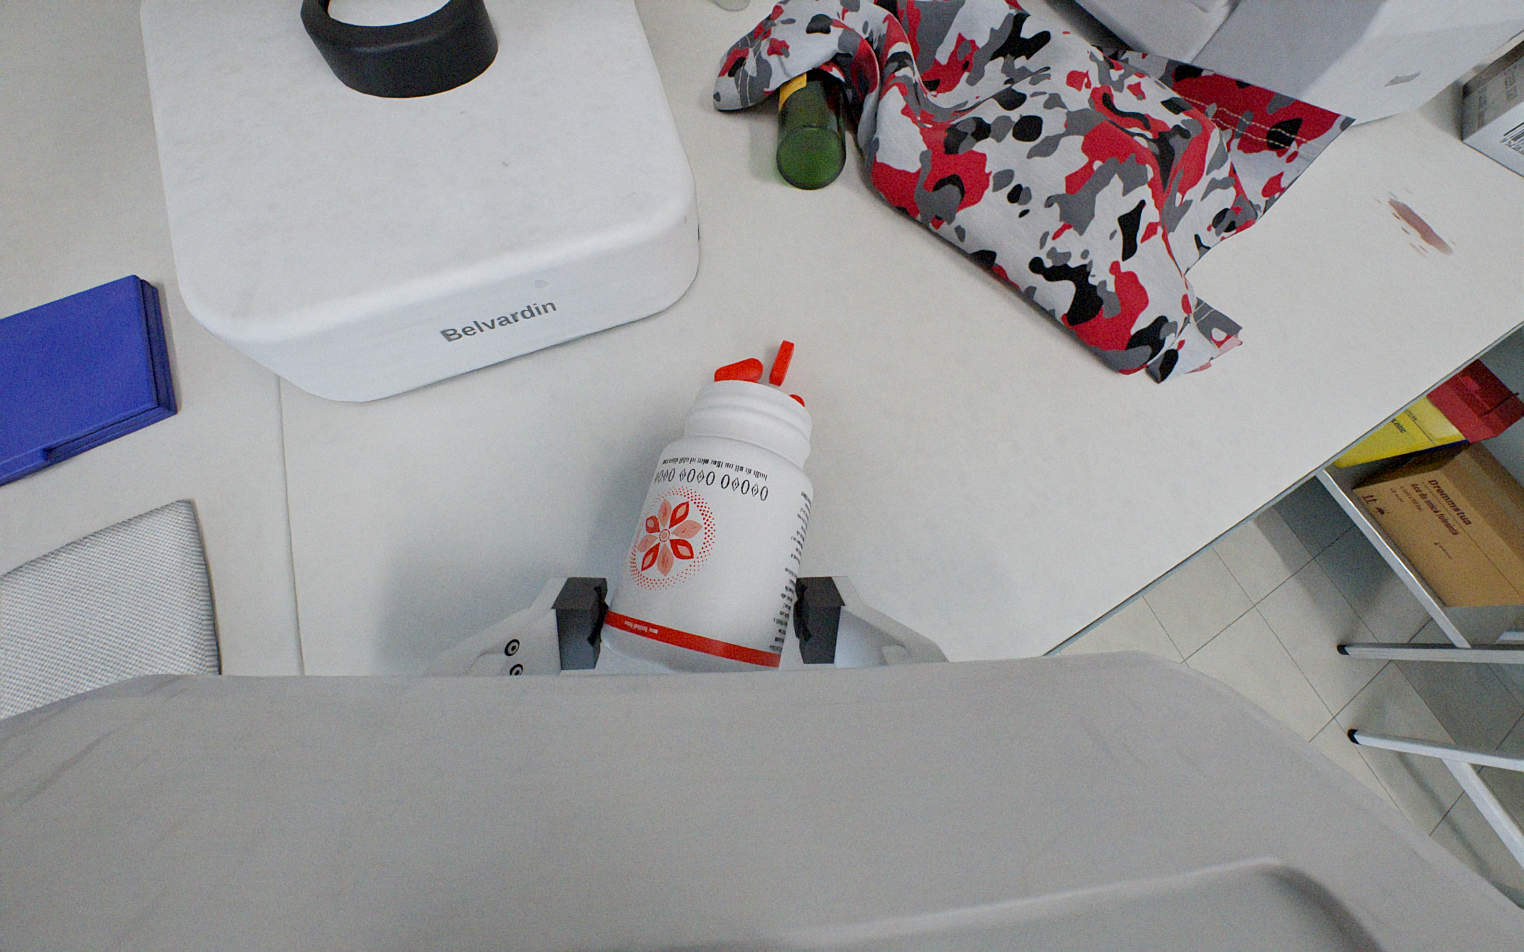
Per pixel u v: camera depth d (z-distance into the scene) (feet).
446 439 0.512
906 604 0.497
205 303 0.369
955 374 0.623
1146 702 0.238
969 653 0.483
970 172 0.641
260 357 0.396
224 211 0.407
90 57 0.695
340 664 0.416
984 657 0.483
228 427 0.489
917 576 0.510
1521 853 2.629
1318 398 0.688
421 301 0.408
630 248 0.461
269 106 0.466
